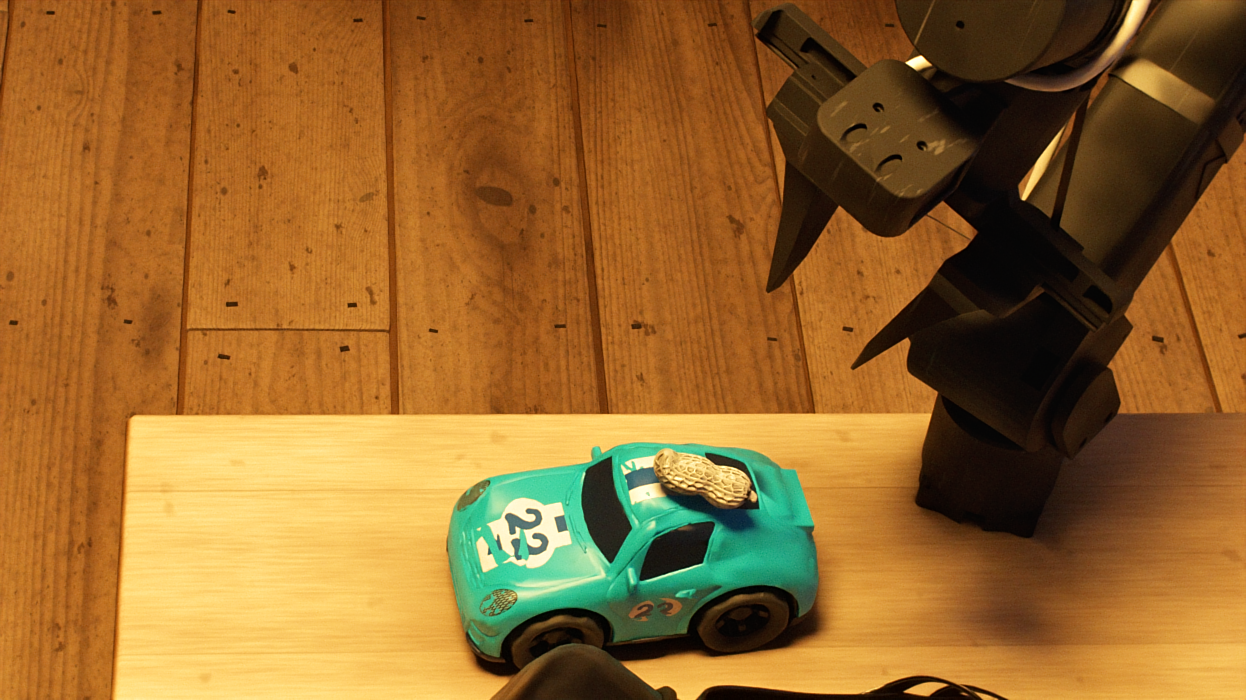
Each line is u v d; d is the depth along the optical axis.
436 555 1.150
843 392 2.235
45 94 2.409
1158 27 1.097
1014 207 0.965
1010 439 1.106
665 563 1.085
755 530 1.093
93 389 2.176
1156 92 1.091
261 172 2.361
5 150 2.357
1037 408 1.079
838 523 1.179
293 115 2.414
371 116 2.421
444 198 2.355
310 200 2.342
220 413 2.169
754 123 2.451
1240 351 2.300
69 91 2.414
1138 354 2.289
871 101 0.895
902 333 0.996
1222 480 1.212
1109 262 1.084
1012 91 0.928
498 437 1.198
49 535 2.071
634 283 2.302
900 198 0.877
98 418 2.155
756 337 2.269
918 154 0.887
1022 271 0.960
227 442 1.185
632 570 1.081
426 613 1.129
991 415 1.097
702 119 2.450
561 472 1.120
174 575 1.133
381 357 2.224
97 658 1.997
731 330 2.272
